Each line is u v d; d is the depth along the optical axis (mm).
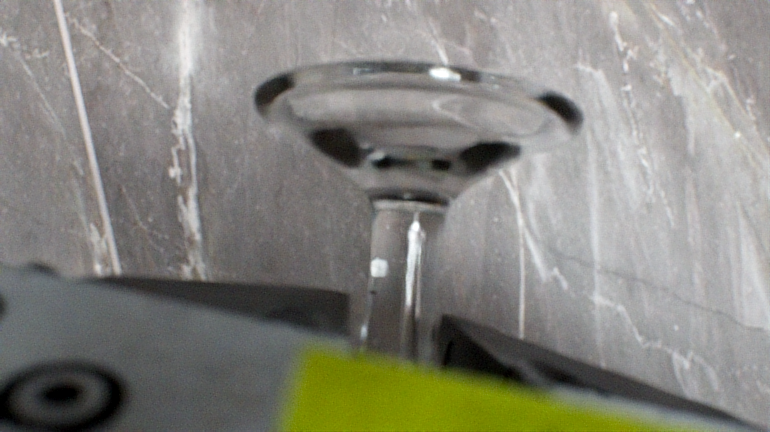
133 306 51
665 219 140
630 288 140
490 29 145
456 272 142
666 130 142
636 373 139
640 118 142
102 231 147
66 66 150
